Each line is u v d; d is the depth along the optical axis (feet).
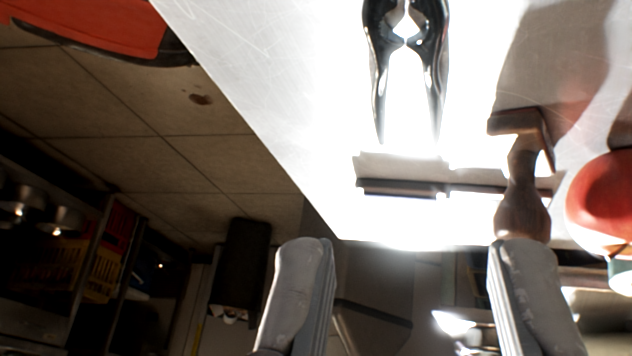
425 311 11.228
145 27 3.142
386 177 1.506
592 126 1.159
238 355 11.345
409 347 10.916
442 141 1.292
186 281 12.965
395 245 7.541
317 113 1.256
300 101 1.221
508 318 0.396
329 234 7.405
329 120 1.277
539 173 1.246
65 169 9.776
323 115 1.261
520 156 1.163
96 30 3.185
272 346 0.388
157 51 3.351
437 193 1.481
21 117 8.200
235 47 1.081
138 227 12.287
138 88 6.996
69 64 6.743
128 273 11.127
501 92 1.093
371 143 1.347
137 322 13.178
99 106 7.565
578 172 1.225
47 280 11.117
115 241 11.239
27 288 10.140
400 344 7.170
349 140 1.349
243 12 0.988
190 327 12.733
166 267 13.077
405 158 1.392
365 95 1.165
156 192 10.198
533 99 1.101
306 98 1.207
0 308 8.061
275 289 0.432
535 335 0.374
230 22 1.017
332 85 1.149
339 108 1.224
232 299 10.129
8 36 6.425
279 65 1.112
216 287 10.212
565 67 1.005
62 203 9.385
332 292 0.471
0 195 8.473
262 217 10.639
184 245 13.101
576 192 1.185
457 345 4.628
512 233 1.090
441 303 3.940
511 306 0.397
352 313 6.845
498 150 1.179
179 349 12.593
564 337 0.373
